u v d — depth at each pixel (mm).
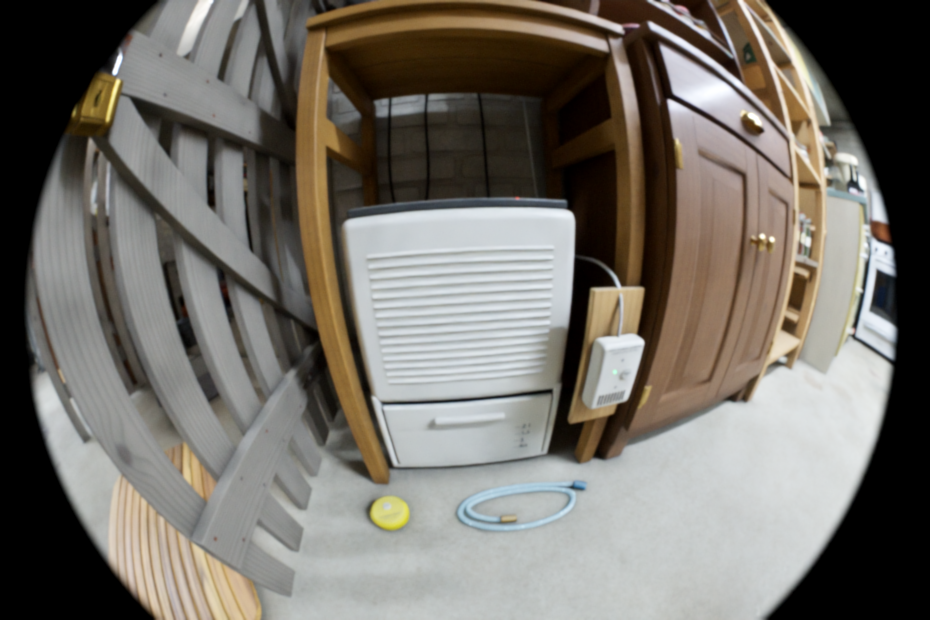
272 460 267
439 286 343
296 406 383
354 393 361
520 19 191
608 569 226
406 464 467
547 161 536
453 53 301
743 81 221
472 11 185
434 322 357
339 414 654
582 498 379
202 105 127
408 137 536
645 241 336
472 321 361
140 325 111
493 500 407
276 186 391
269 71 249
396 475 470
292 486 318
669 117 212
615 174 376
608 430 453
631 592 170
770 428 327
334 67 246
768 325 366
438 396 404
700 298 310
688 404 392
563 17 181
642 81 225
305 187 258
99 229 286
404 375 384
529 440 457
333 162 538
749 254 285
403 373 383
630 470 412
